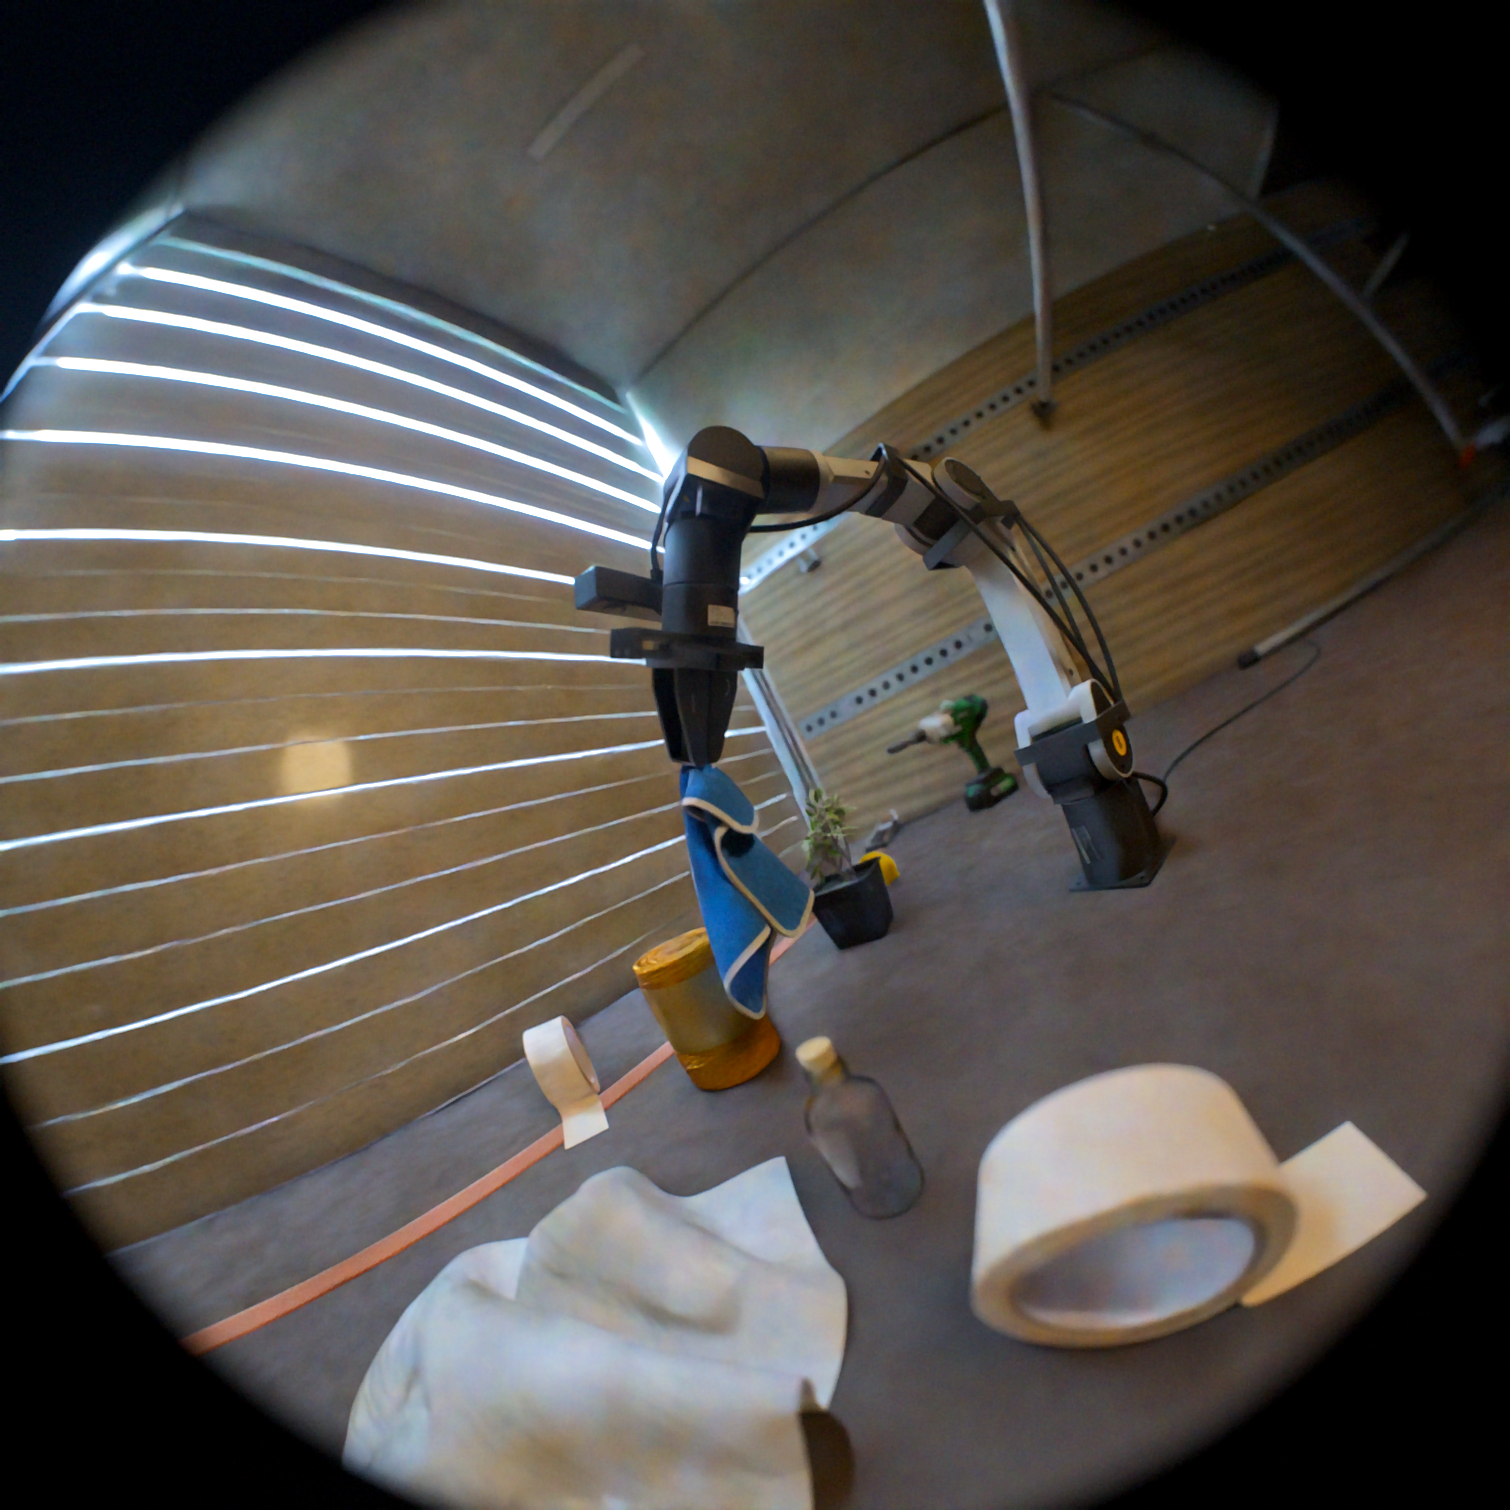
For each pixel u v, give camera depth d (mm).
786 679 1469
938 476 361
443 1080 414
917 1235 120
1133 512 857
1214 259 484
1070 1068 173
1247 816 264
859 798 1376
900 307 1074
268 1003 293
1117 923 271
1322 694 321
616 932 746
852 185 993
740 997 299
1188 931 207
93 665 193
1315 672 384
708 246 1163
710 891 294
